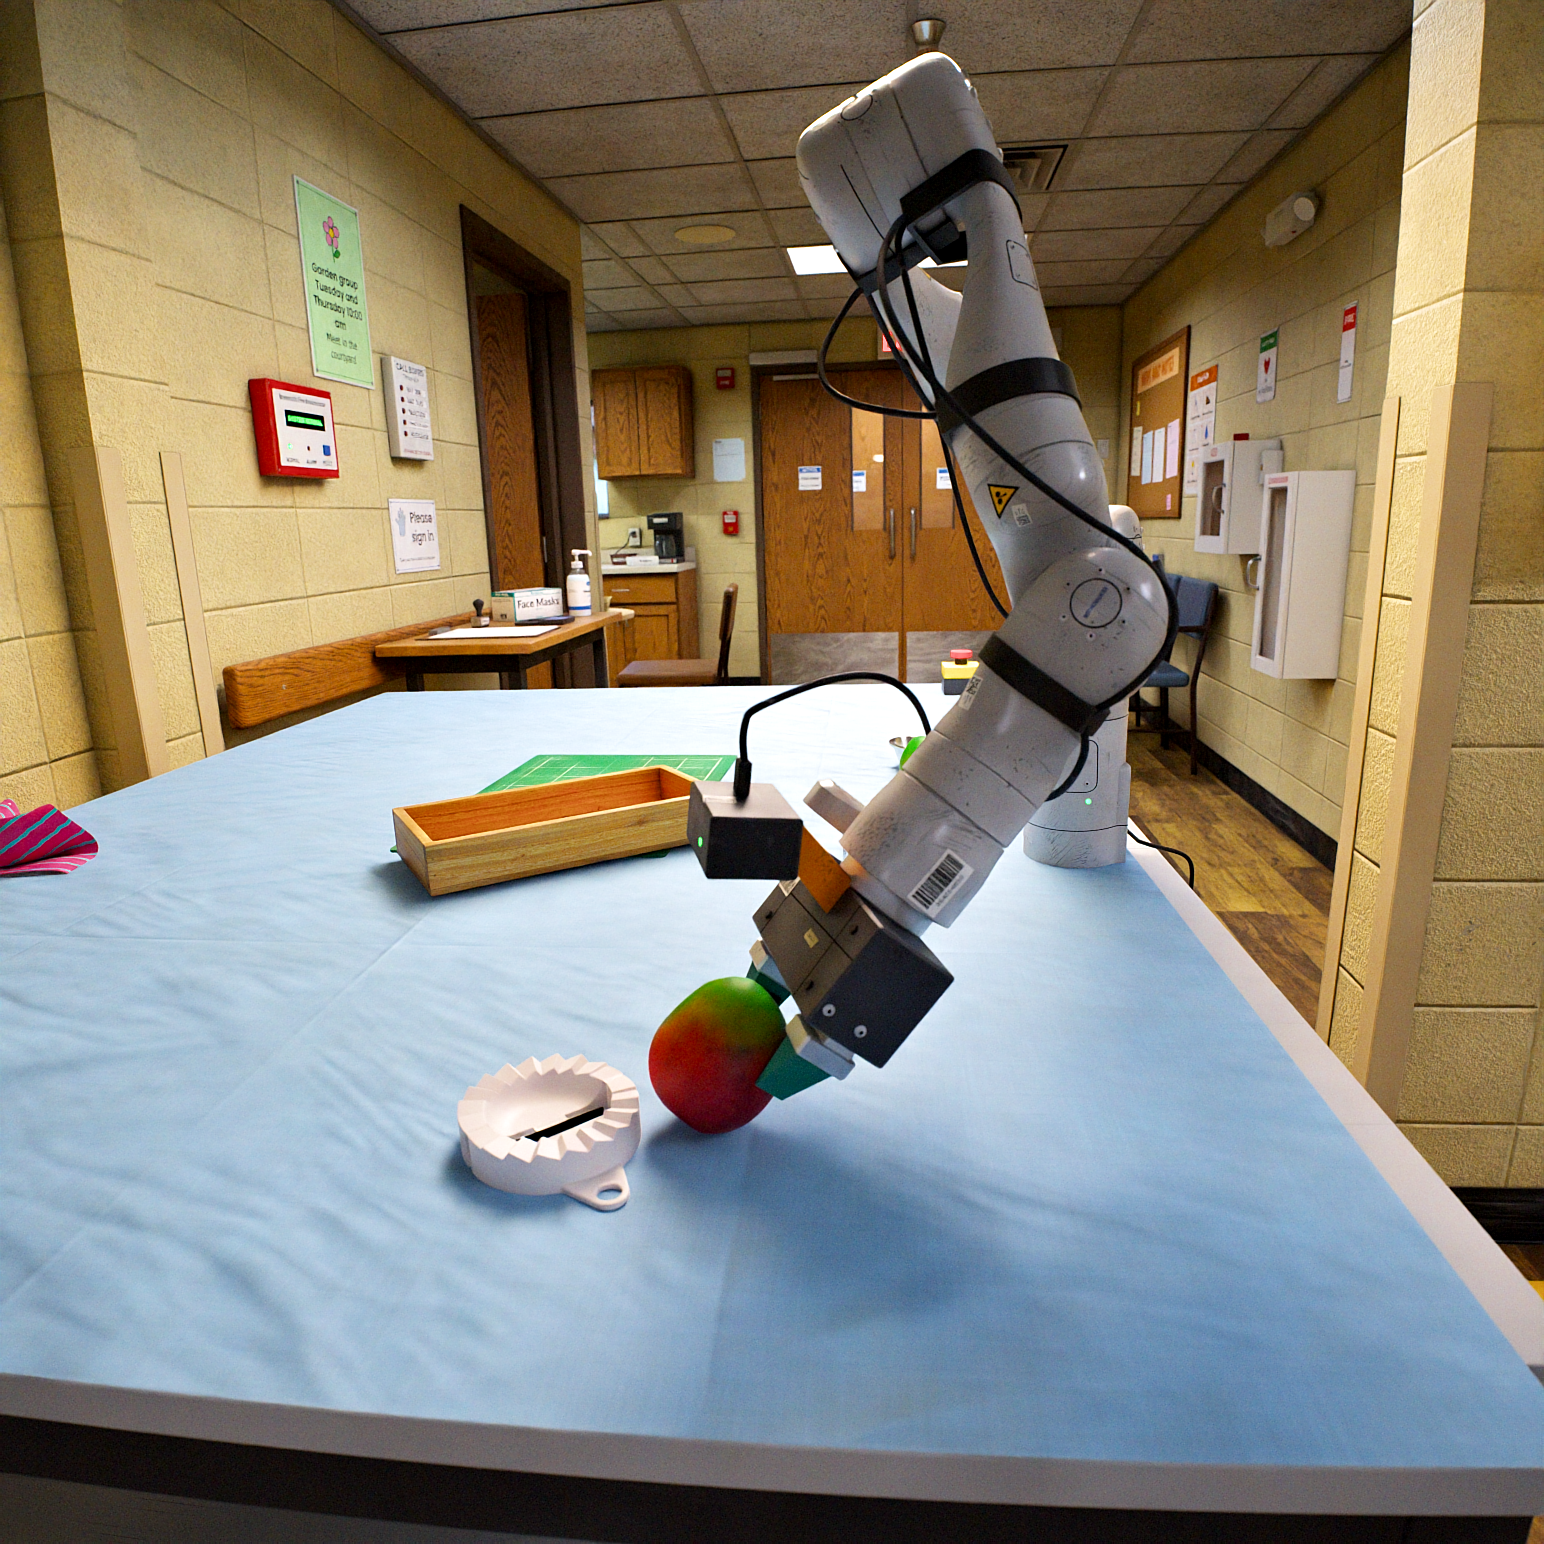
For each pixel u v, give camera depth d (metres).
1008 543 0.546
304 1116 0.577
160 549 1.716
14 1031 0.684
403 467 2.792
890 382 6.605
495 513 4.351
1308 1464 0.340
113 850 1.095
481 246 3.428
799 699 1.900
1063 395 0.528
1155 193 4.094
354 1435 0.380
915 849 0.506
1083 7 2.540
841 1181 0.508
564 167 3.629
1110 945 0.776
